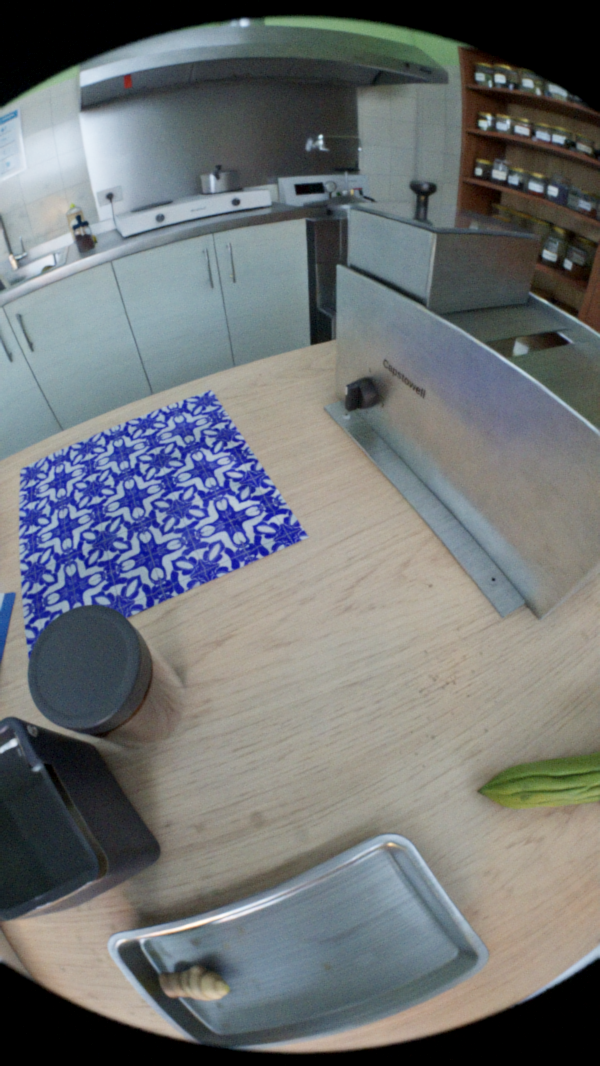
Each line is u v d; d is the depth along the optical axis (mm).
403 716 252
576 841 179
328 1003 126
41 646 199
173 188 1414
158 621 303
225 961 151
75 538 355
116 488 392
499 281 279
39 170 1014
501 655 272
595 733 225
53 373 1332
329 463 397
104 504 379
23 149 863
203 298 1408
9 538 362
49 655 196
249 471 394
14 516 380
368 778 229
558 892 157
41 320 1155
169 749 244
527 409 222
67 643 201
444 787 221
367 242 295
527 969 116
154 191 1387
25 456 441
